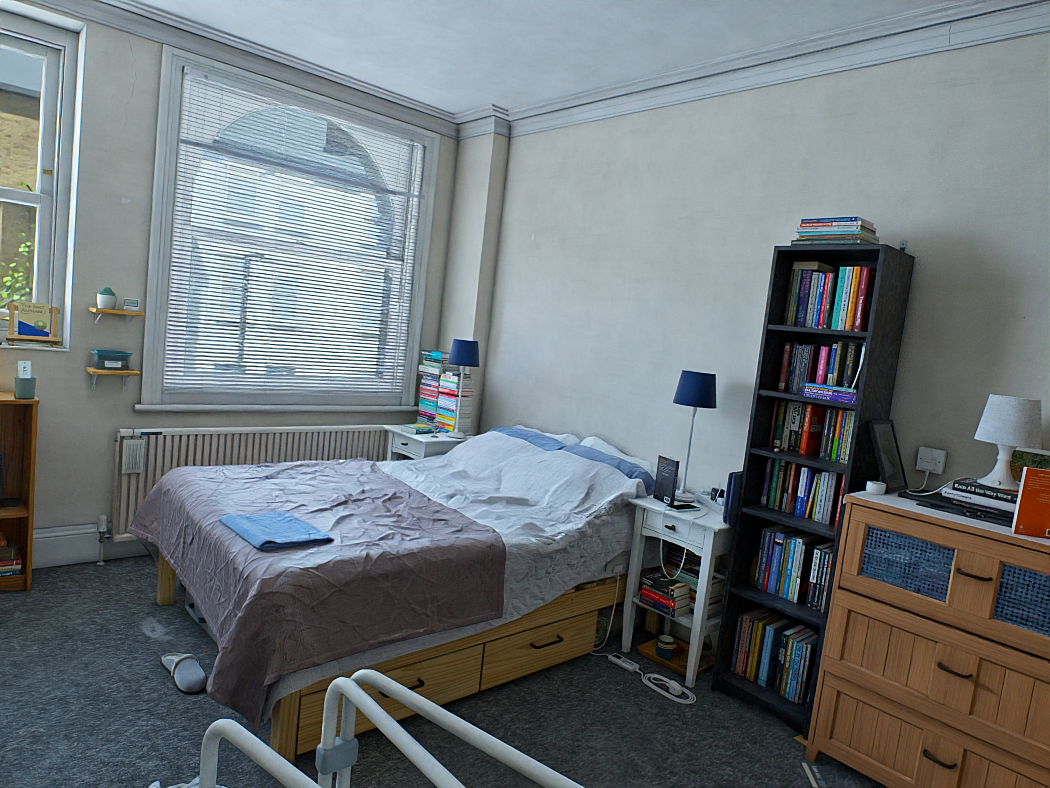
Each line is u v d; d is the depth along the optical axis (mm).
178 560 2662
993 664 1957
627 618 3033
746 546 2784
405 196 4205
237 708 2001
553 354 3970
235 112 3632
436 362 4335
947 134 2467
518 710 2493
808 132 2857
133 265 3339
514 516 2870
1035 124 2269
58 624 2728
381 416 4402
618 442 3595
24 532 3055
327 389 4156
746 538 2774
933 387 2489
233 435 3687
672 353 3351
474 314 4322
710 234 3203
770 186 2981
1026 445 2100
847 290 2524
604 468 3192
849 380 2534
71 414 3254
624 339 3578
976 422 2384
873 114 2662
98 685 2346
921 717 2107
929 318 2503
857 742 2256
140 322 3396
